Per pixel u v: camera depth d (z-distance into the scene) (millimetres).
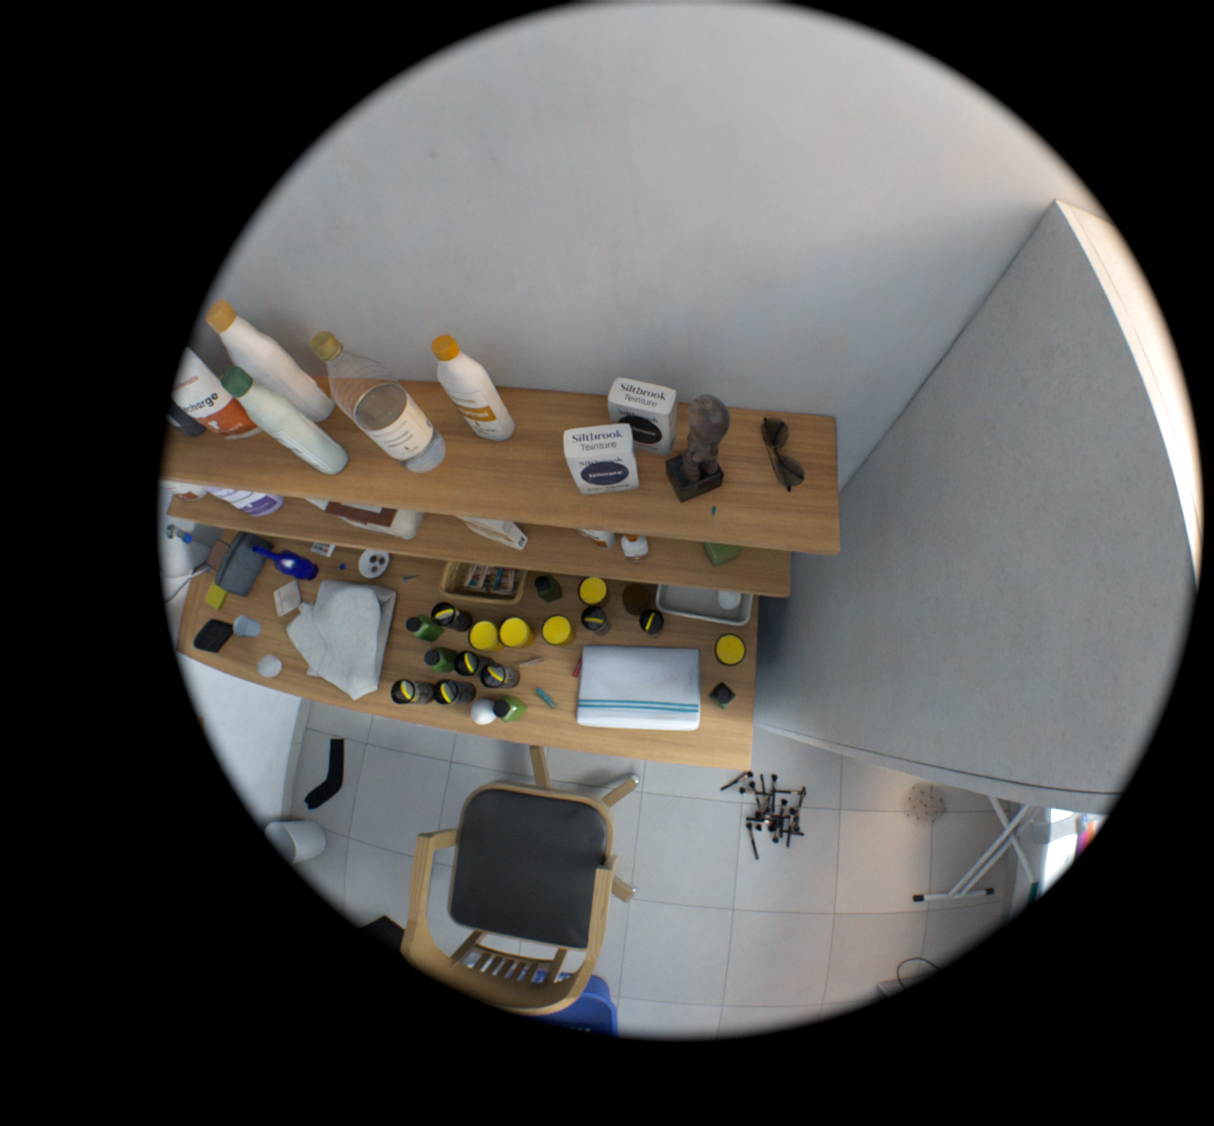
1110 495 318
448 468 728
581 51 326
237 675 1248
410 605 1355
